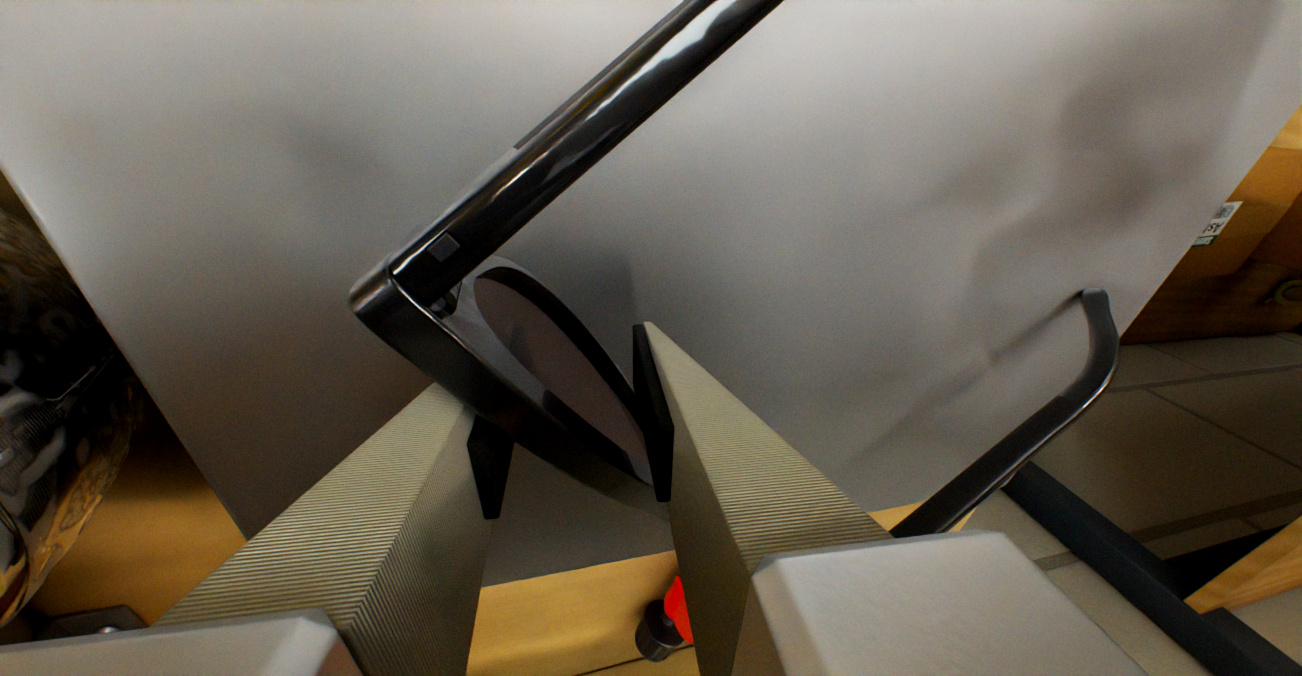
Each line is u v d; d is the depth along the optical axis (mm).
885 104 91
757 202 95
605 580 250
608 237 91
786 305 113
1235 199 627
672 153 85
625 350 108
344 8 63
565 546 144
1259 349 946
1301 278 930
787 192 96
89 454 87
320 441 99
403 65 68
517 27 69
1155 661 367
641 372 72
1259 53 108
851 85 87
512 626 251
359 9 63
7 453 71
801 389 132
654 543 156
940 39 87
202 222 72
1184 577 395
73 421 83
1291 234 728
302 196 73
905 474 175
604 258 93
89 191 66
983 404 162
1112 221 127
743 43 78
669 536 156
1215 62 106
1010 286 131
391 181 76
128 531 154
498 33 69
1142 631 388
